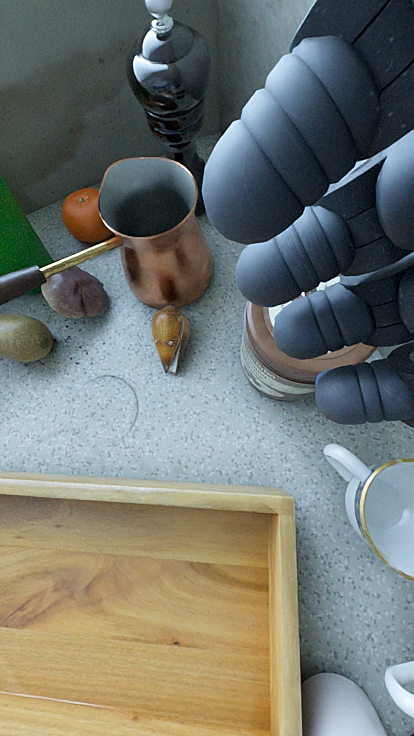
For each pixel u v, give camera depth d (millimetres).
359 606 199
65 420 253
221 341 261
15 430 254
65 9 209
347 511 194
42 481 189
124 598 202
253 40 224
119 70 252
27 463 245
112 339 270
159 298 256
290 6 181
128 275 251
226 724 180
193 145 237
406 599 198
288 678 151
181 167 207
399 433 228
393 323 78
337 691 173
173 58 180
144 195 234
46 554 214
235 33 239
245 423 240
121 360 264
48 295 238
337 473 224
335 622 198
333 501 219
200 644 192
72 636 199
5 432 254
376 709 184
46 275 189
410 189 50
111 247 209
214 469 232
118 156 314
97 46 233
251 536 207
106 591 204
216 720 181
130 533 214
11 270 245
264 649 189
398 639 193
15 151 269
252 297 75
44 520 221
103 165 315
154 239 194
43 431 251
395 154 52
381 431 229
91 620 200
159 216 267
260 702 182
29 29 210
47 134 269
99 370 263
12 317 235
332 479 223
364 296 78
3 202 207
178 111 200
